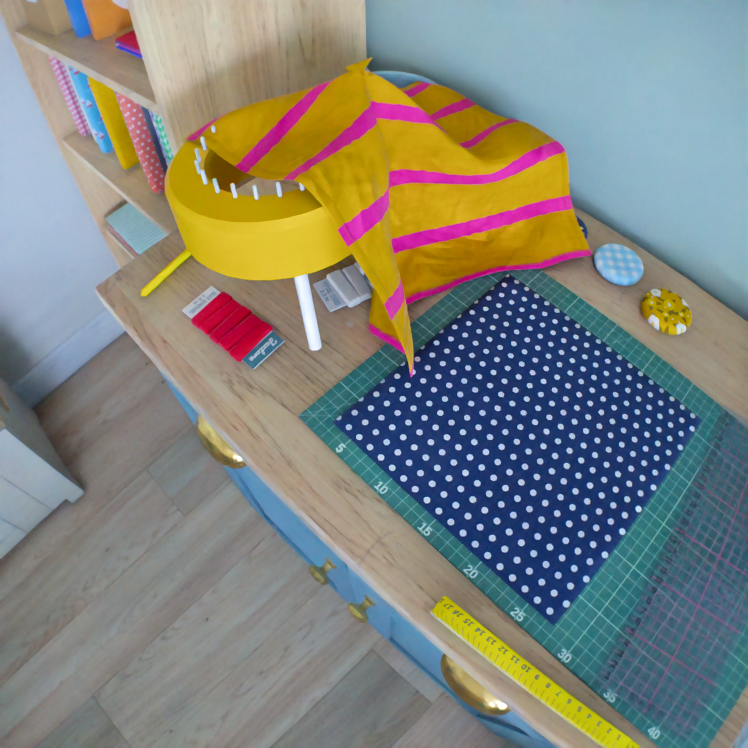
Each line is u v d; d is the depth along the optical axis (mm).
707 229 521
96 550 1261
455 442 456
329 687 1106
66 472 1290
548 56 520
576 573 395
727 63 382
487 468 443
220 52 520
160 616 1181
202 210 399
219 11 481
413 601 391
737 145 431
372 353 508
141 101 578
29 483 1144
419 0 578
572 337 512
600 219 629
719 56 383
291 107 455
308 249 418
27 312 1299
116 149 904
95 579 1221
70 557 1248
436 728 1055
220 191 411
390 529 421
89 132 1040
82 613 1173
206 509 1328
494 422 465
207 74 528
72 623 1158
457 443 455
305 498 435
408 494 433
